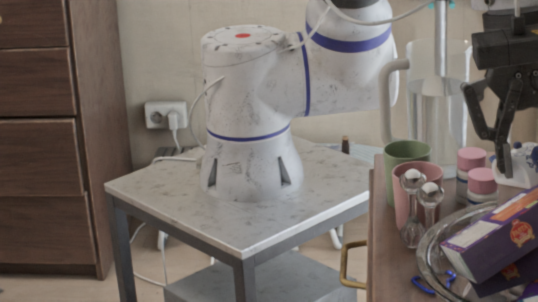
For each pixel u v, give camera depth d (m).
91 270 2.829
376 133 3.137
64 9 2.520
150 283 2.794
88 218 2.717
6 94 2.597
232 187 1.967
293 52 1.941
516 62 1.000
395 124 3.126
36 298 2.717
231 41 1.931
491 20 1.068
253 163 1.964
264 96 1.929
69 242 2.743
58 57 2.560
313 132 3.138
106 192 2.060
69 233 2.734
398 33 3.027
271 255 1.852
